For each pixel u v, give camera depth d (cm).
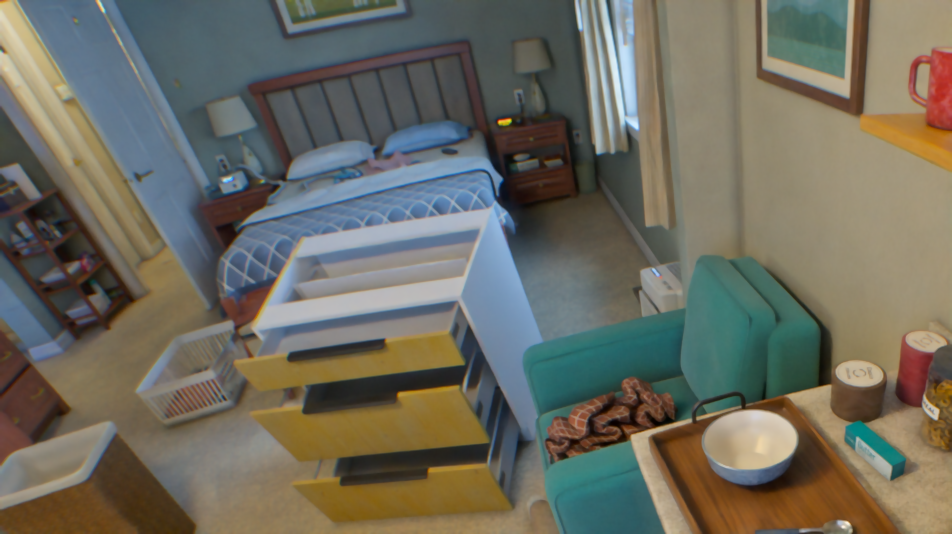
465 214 199.5
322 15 333.7
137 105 306.0
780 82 137.3
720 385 169.0
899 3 91.7
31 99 342.3
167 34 302.6
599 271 361.1
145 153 310.1
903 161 108.5
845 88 114.4
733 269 171.1
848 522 93.4
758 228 188.4
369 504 211.7
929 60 69.7
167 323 357.4
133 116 300.5
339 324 188.2
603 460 151.2
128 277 382.2
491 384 209.5
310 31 336.5
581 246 390.7
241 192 357.3
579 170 453.6
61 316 338.8
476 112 414.0
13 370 250.2
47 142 309.6
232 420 270.8
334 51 352.0
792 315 159.0
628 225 402.7
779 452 101.1
